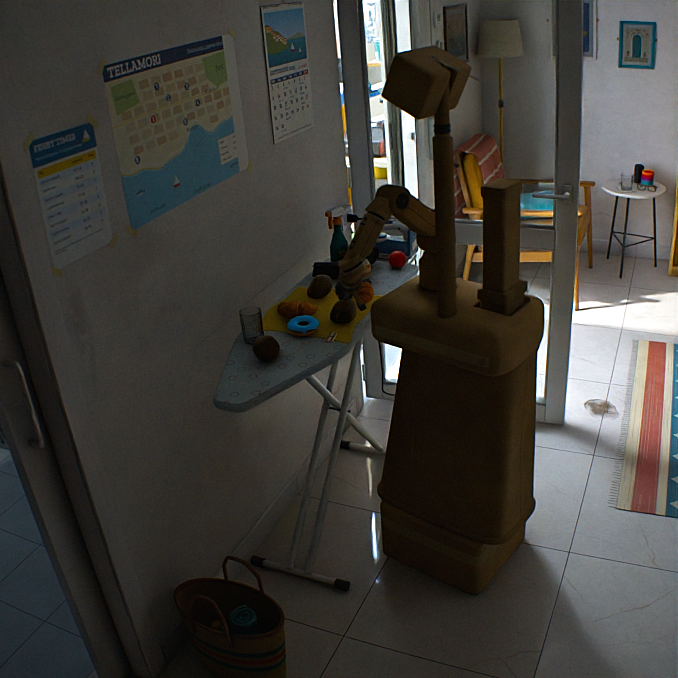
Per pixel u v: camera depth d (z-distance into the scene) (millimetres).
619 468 2893
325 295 2479
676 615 2192
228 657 2051
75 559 1917
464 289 2159
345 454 3160
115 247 1812
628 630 2168
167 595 2195
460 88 1794
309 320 2292
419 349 2101
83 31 1596
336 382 3177
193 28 1964
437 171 1836
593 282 4520
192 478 2255
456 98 1814
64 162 1610
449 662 2147
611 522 2619
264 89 2347
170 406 2109
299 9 2468
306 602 2423
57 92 1558
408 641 2236
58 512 1841
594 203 4821
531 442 2285
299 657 2215
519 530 2521
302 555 2629
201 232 2142
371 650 2218
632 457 2940
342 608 2386
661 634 2134
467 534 2318
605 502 2721
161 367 2049
